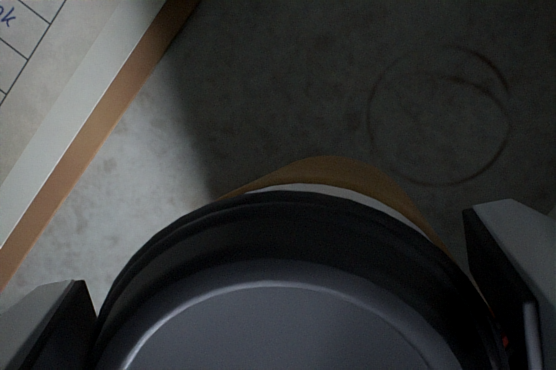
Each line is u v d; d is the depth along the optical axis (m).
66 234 0.210
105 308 0.103
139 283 0.095
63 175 0.202
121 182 0.204
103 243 0.209
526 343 0.087
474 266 0.112
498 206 0.112
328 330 0.091
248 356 0.093
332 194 0.109
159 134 0.199
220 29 0.190
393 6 0.182
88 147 0.200
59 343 0.104
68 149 0.201
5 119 0.200
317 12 0.185
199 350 0.093
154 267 0.095
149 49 0.191
